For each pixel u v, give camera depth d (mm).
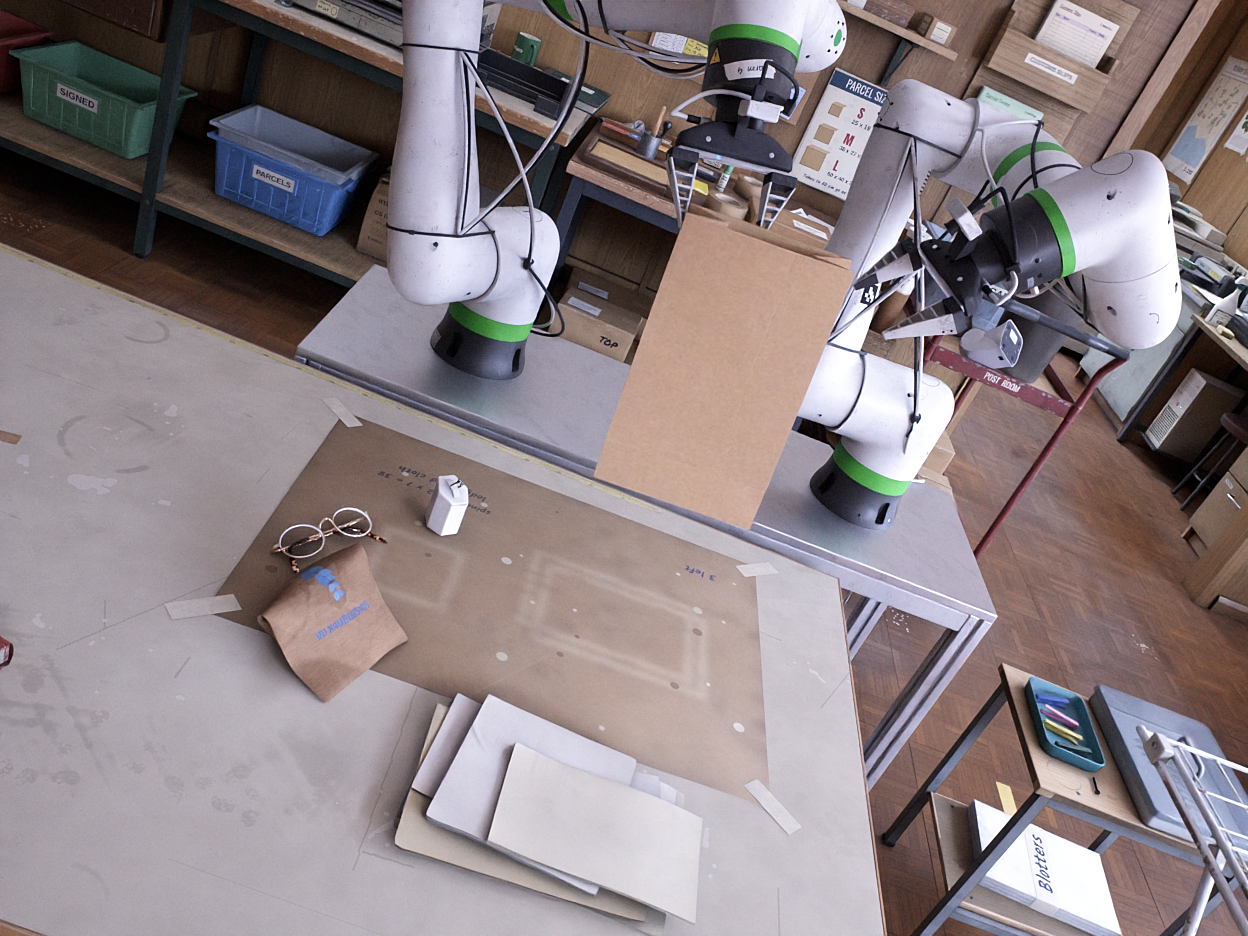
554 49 3363
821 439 3507
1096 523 4396
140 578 1035
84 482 1118
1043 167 1419
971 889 1898
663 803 1022
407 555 1226
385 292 1756
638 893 921
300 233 3199
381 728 996
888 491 1688
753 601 1430
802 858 1065
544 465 1518
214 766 890
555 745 1034
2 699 863
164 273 3131
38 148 3019
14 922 721
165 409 1281
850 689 1346
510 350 1637
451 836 910
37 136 3061
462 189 1369
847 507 1701
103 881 770
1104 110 3276
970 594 1659
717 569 1463
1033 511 4231
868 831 1136
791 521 1632
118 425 1220
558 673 1157
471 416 1533
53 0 3445
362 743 972
